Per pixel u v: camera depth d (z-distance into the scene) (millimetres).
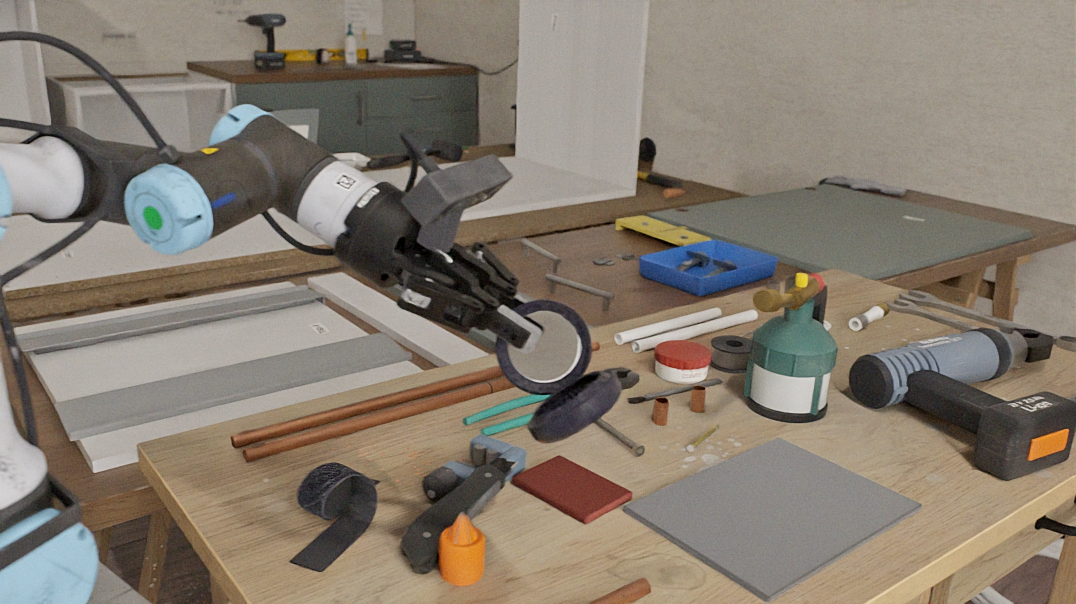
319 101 4075
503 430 1018
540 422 651
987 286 2373
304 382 1269
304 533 824
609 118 2631
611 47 2574
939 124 2705
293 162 725
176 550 2229
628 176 2610
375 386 1120
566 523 854
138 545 2243
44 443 1127
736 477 930
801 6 3009
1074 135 2417
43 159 663
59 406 1154
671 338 1277
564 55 2741
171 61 4249
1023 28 2472
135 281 1770
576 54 2697
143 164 678
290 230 2084
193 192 649
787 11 3055
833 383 1176
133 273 1767
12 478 554
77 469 1072
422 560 772
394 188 730
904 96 2777
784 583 768
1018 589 2198
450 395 1074
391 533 829
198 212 651
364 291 1651
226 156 687
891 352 1105
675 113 3536
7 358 1361
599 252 1995
